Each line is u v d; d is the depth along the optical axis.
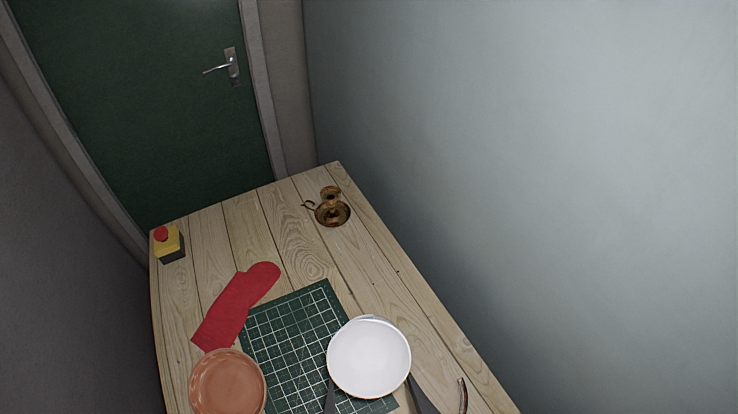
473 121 0.450
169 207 1.201
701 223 0.171
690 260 0.187
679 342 0.203
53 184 0.695
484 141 0.445
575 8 0.221
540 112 0.328
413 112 0.596
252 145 1.249
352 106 0.863
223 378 0.436
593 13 0.207
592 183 0.290
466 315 0.681
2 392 0.264
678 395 0.201
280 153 1.338
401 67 0.568
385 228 0.699
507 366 0.572
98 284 0.828
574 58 0.252
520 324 0.497
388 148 0.757
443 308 0.560
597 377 0.333
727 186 0.141
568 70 0.266
